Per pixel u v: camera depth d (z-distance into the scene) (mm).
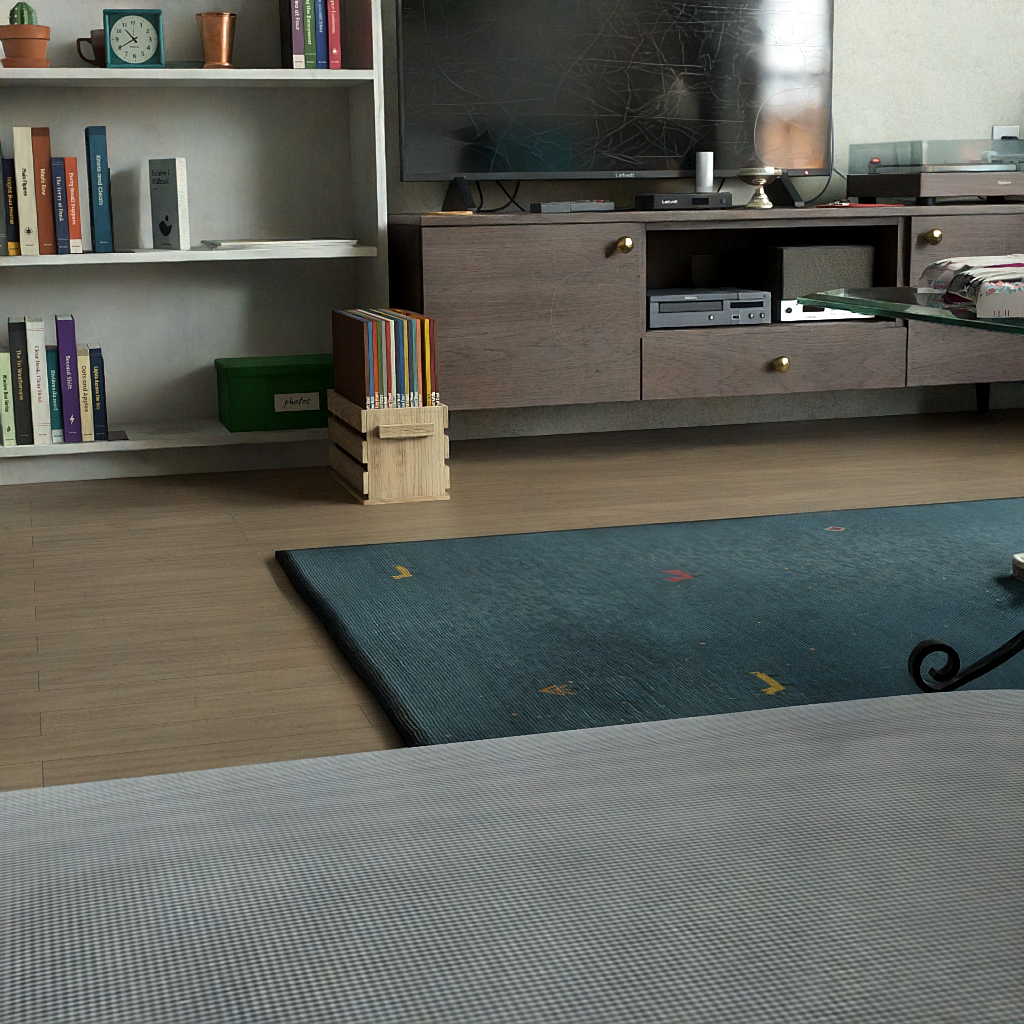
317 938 297
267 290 3533
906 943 290
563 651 1995
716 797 367
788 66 3594
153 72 3141
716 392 3446
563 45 3449
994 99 3968
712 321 3475
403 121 3386
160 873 331
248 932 300
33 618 2218
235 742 1705
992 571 2371
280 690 1880
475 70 3407
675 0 3499
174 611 2243
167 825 362
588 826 350
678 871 323
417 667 1920
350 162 3534
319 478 3265
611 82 3491
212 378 3534
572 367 3349
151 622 2188
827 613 2154
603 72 3483
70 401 3211
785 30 3578
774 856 330
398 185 3609
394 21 3545
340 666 1972
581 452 3535
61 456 3267
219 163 3460
